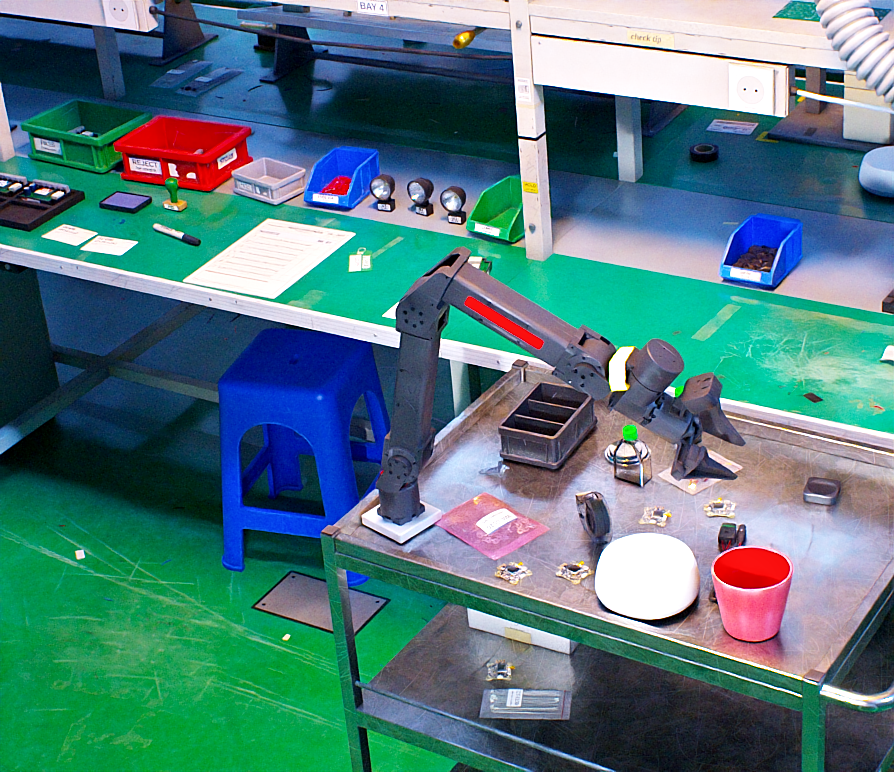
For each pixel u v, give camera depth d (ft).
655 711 9.557
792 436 9.771
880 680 9.621
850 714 9.411
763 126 13.554
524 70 11.340
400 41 15.781
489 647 10.129
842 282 11.352
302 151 13.852
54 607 13.625
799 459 9.676
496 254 12.069
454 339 11.114
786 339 10.788
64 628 13.391
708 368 10.571
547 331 8.528
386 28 13.899
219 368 16.582
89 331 17.410
